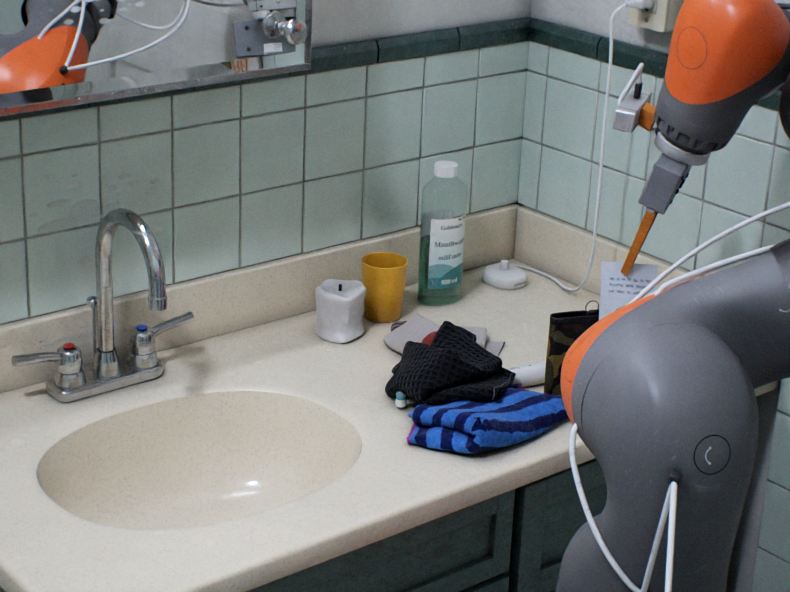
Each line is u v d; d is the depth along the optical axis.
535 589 2.086
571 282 2.528
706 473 1.483
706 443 1.476
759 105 2.183
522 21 2.487
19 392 2.088
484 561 2.004
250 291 2.295
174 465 2.114
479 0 2.430
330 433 2.086
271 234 2.302
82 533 1.762
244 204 2.254
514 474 1.944
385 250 2.439
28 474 1.885
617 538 1.546
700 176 2.289
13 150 1.997
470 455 1.969
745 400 1.500
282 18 2.037
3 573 1.694
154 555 1.724
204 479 2.131
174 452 2.114
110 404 2.065
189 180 2.181
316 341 2.279
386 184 2.413
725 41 1.796
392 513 1.831
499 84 2.499
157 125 2.120
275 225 2.302
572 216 2.512
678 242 2.348
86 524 1.781
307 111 2.274
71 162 2.055
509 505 2.000
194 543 1.751
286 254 2.332
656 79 2.320
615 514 1.540
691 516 1.503
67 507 1.989
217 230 2.238
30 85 1.841
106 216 2.009
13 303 2.066
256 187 2.258
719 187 2.265
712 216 2.287
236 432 2.140
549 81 2.491
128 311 2.171
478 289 2.491
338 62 2.276
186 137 2.156
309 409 2.111
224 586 1.695
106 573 1.687
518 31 2.481
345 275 2.403
